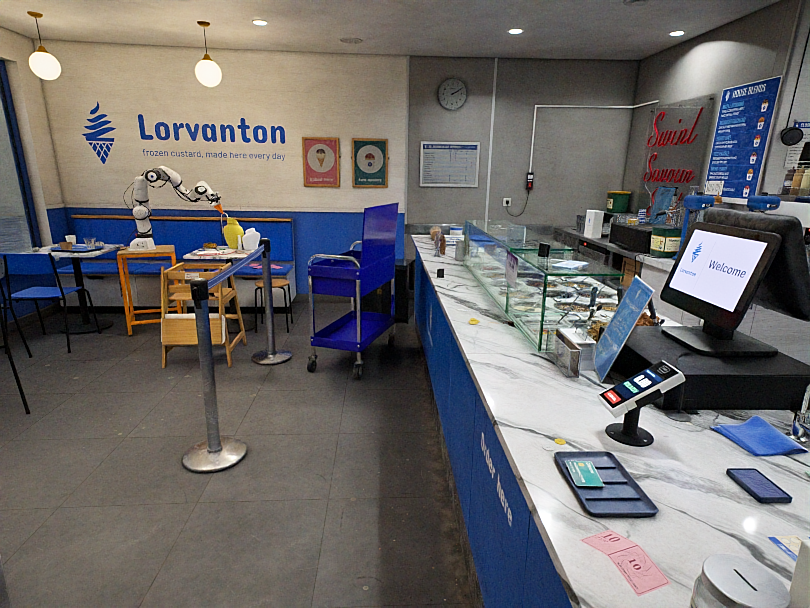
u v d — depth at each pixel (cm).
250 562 199.5
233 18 399.2
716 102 408.5
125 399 334.3
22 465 262.1
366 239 352.3
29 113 486.8
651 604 73.4
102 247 458.1
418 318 436.0
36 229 508.9
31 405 325.4
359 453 274.7
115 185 533.1
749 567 63.5
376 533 215.5
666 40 448.7
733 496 97.9
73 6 385.0
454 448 224.3
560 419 125.8
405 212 555.5
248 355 413.5
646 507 93.3
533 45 466.5
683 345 149.6
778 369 134.0
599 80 529.3
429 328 338.4
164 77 507.8
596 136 544.4
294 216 550.8
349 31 427.6
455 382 221.3
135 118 516.6
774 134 352.2
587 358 156.8
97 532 215.4
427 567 198.0
